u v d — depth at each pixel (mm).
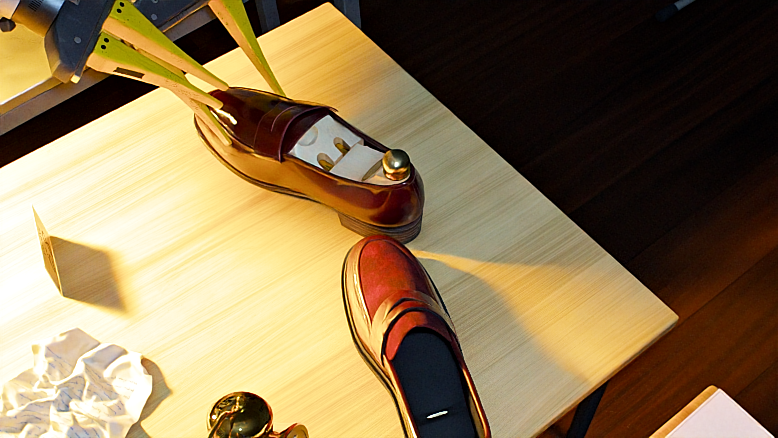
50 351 717
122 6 720
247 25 836
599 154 1772
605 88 1888
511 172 837
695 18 2015
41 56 967
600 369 703
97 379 712
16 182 859
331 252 788
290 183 786
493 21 2042
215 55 2014
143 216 824
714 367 1466
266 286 768
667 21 2014
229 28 839
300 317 747
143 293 770
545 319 734
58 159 875
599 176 1736
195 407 699
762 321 1516
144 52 760
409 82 920
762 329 1507
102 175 859
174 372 720
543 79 1914
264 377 713
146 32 730
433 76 1937
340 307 751
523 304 745
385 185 727
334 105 904
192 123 898
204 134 856
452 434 640
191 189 842
